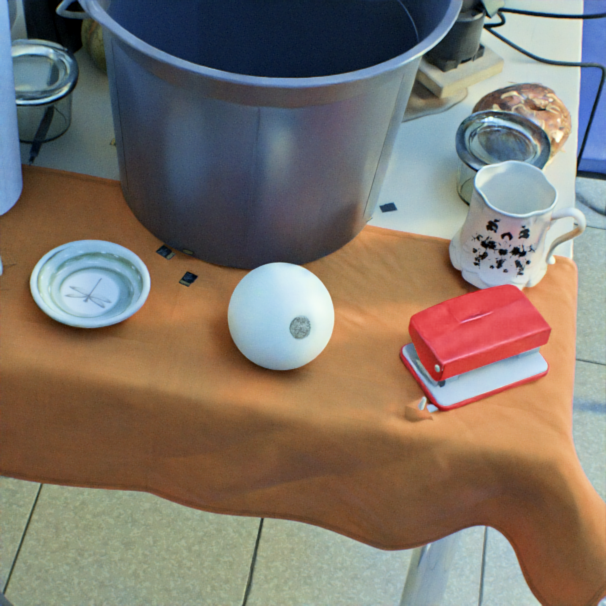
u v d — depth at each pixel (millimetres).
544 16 1391
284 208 1197
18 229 1265
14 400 1186
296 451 1179
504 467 1156
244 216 1201
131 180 1251
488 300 1193
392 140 1233
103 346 1182
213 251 1241
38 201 1291
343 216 1242
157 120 1155
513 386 1187
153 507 1967
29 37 1422
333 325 1222
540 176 1234
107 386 1164
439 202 1339
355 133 1160
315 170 1171
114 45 1149
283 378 1176
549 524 1183
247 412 1159
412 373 1186
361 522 1224
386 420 1155
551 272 1284
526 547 1232
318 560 1933
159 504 1971
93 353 1174
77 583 1878
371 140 1185
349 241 1285
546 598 1228
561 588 1208
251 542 1943
